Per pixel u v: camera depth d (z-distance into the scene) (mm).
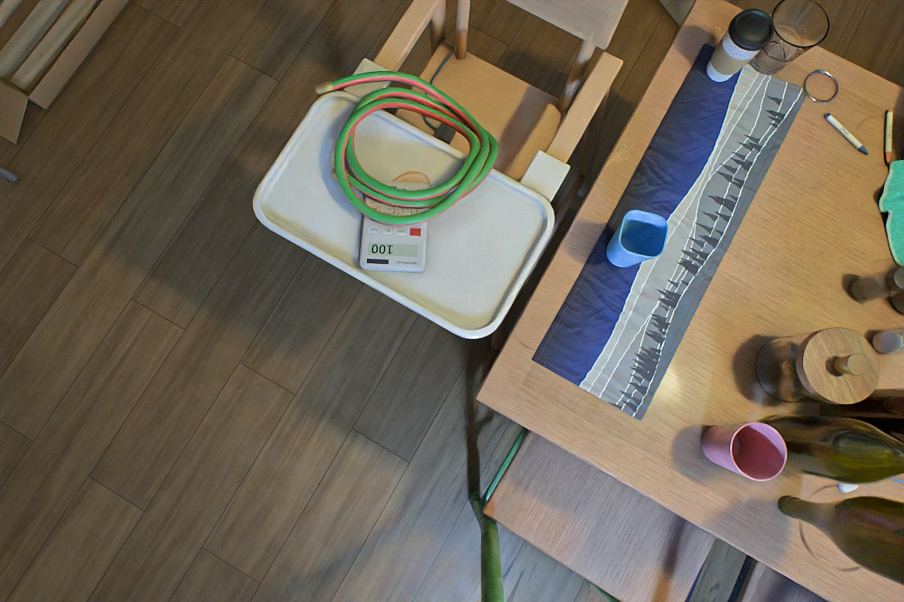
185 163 1661
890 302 837
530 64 1725
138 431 1526
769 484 790
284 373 1556
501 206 861
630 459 795
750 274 843
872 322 831
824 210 861
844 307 835
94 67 1714
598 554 1055
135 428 1528
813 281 841
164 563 1468
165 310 1585
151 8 1750
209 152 1668
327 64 1720
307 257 1614
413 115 1090
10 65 1687
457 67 1108
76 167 1657
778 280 841
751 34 790
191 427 1529
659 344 822
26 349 1563
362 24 1745
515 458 1085
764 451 740
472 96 1097
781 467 697
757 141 879
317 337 1574
